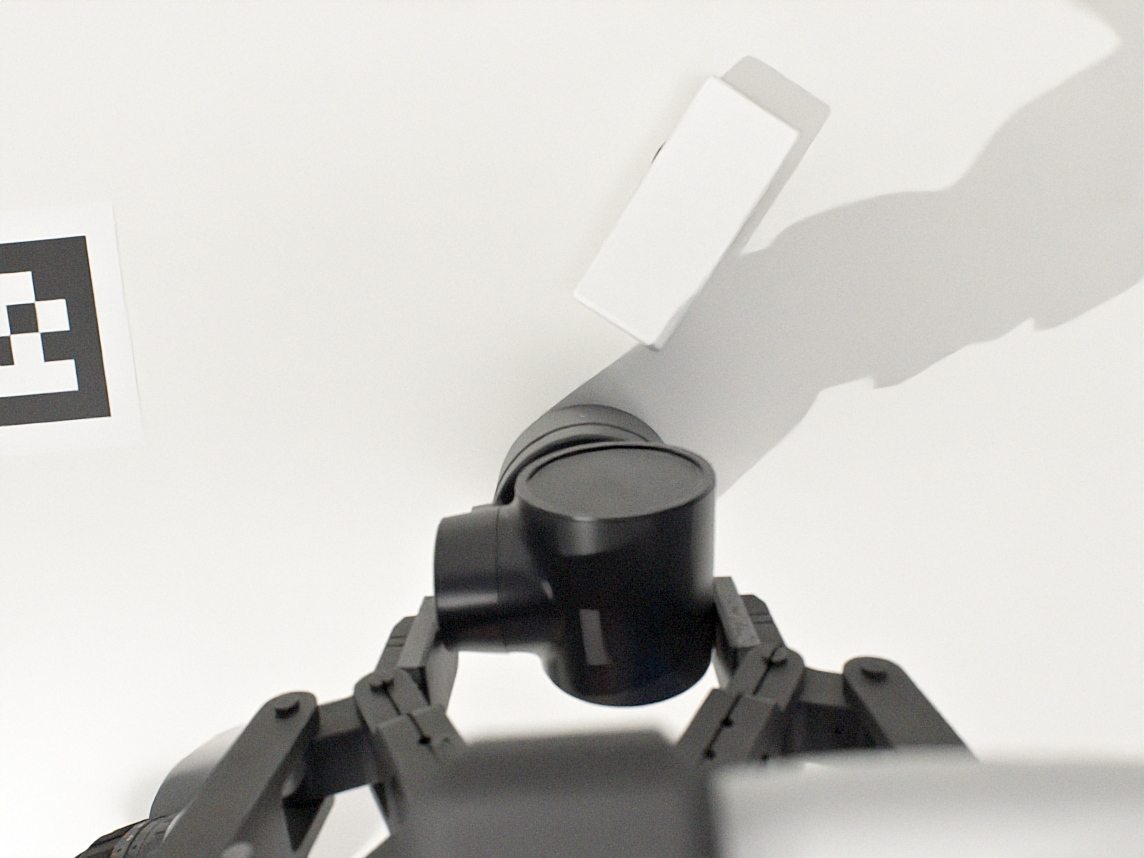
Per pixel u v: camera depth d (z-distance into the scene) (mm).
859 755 155
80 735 316
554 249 295
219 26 290
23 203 297
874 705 146
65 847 321
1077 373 296
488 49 289
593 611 173
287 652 311
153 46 291
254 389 302
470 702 312
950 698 308
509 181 293
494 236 295
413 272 297
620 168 292
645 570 168
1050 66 286
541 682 311
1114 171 289
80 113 294
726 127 269
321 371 301
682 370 298
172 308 300
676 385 299
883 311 295
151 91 293
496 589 177
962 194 291
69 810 319
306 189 295
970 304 294
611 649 175
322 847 318
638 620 172
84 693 314
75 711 315
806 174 291
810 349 297
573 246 295
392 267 297
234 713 314
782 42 287
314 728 158
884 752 139
